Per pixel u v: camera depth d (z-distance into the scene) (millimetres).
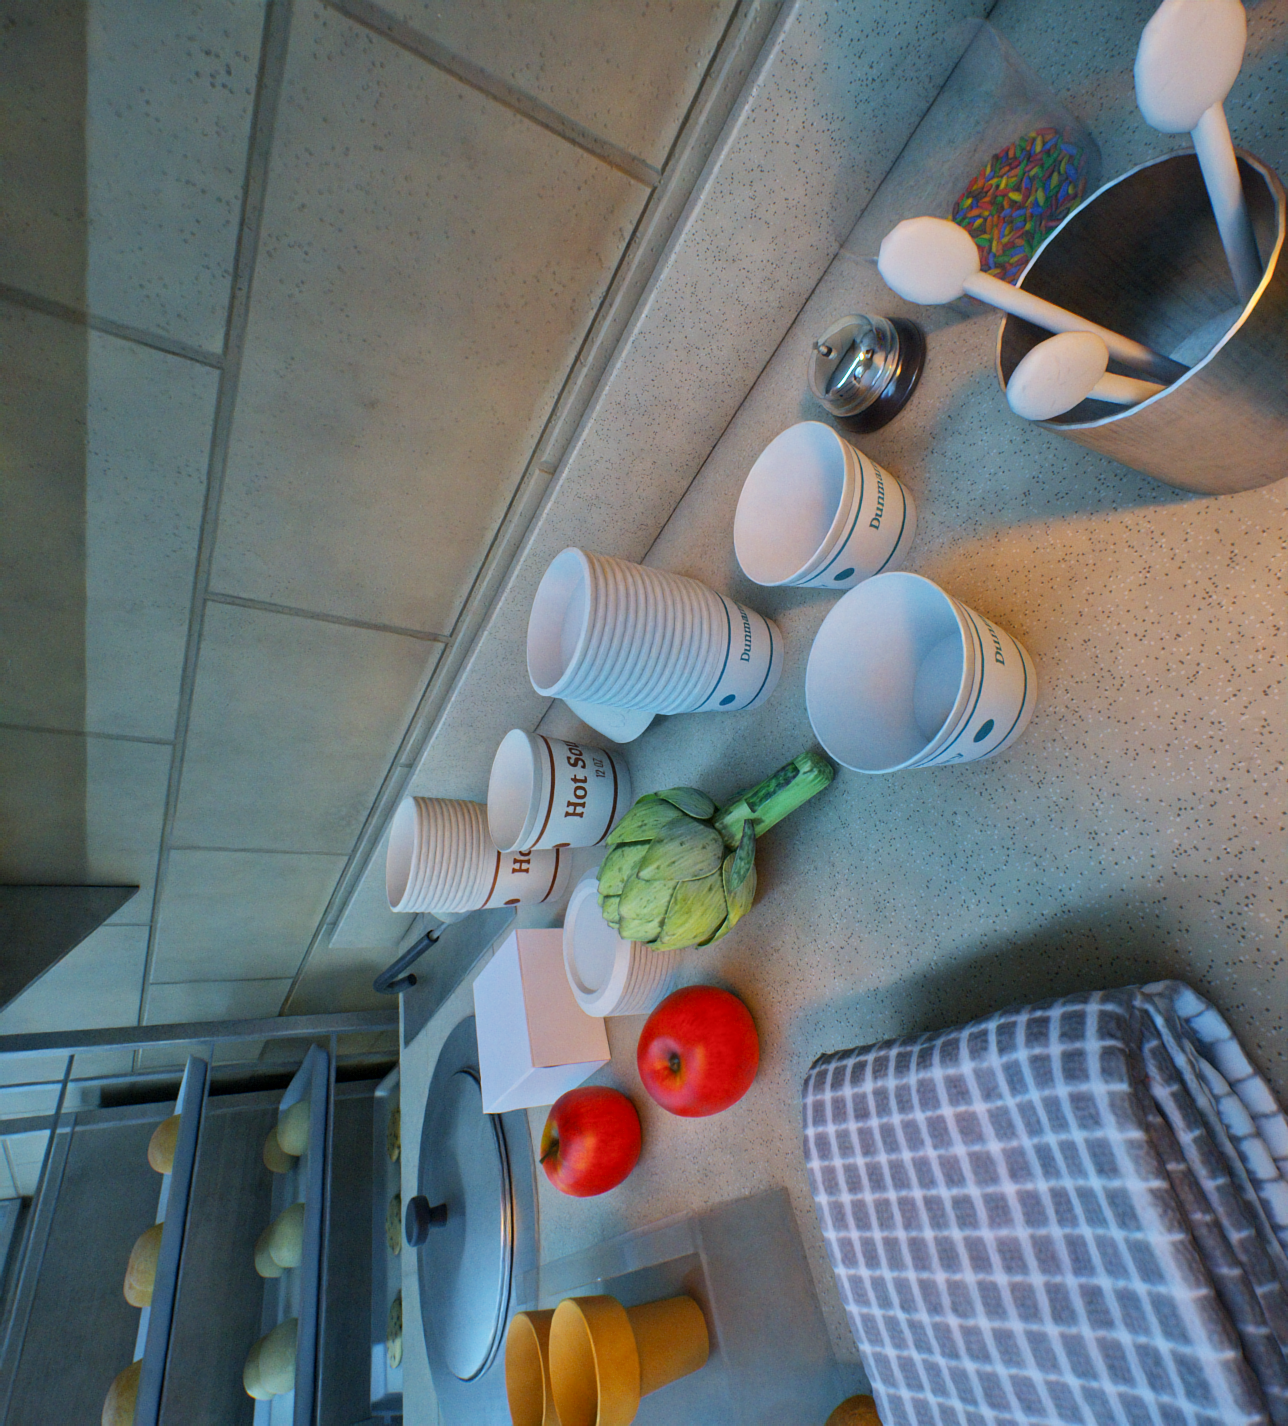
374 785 832
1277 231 184
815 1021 386
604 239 452
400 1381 1114
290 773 782
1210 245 240
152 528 533
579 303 478
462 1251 677
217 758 739
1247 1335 173
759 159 419
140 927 958
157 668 633
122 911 918
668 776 546
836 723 337
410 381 492
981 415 356
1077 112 337
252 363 462
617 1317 391
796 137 415
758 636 441
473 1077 759
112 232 396
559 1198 587
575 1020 559
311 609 621
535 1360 456
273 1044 1393
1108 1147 194
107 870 844
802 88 398
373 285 443
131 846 819
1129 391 205
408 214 420
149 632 602
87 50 342
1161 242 242
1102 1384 193
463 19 362
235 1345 1237
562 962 586
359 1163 1477
